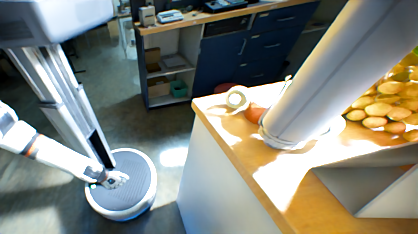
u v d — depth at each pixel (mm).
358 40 151
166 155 1380
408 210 184
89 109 670
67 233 1037
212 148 404
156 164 1327
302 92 204
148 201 893
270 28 1309
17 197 1295
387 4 131
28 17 230
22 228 1105
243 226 331
